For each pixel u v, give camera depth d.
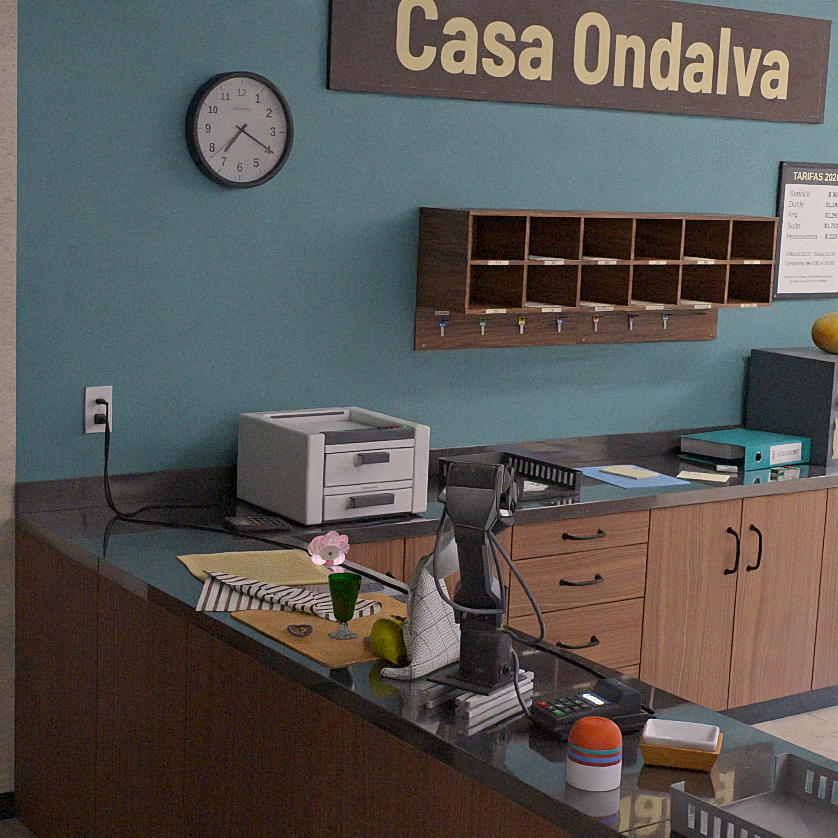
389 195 4.602
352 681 2.902
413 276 4.691
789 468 5.187
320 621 3.251
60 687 3.929
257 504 4.266
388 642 2.999
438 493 4.565
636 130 5.088
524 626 4.482
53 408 4.123
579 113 4.948
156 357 4.265
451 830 2.626
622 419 5.240
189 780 3.388
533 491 4.630
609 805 2.389
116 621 3.642
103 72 4.063
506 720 2.734
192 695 3.355
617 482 4.823
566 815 2.386
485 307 4.609
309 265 4.487
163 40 4.141
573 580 4.560
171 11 4.142
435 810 2.660
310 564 3.706
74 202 4.071
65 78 4.009
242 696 3.179
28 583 4.061
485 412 4.917
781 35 5.357
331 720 2.911
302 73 4.384
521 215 4.574
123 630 3.614
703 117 5.241
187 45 4.181
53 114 4.006
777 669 5.110
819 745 5.014
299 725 3.005
